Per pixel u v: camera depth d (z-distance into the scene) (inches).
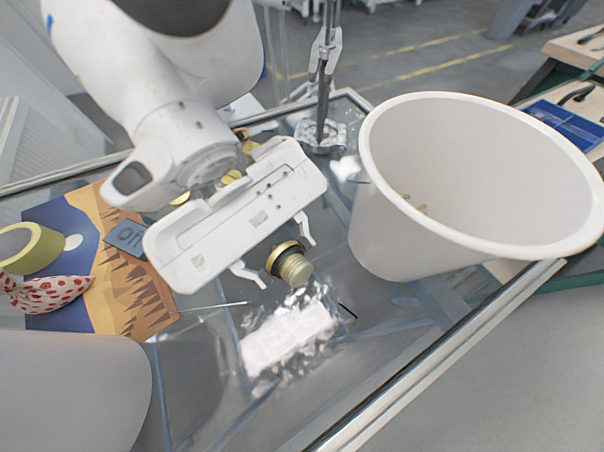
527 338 20.31
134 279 15.83
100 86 6.38
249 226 8.12
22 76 43.81
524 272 16.74
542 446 11.41
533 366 16.77
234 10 5.59
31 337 8.47
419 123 13.25
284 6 40.18
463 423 15.71
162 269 7.00
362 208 11.81
